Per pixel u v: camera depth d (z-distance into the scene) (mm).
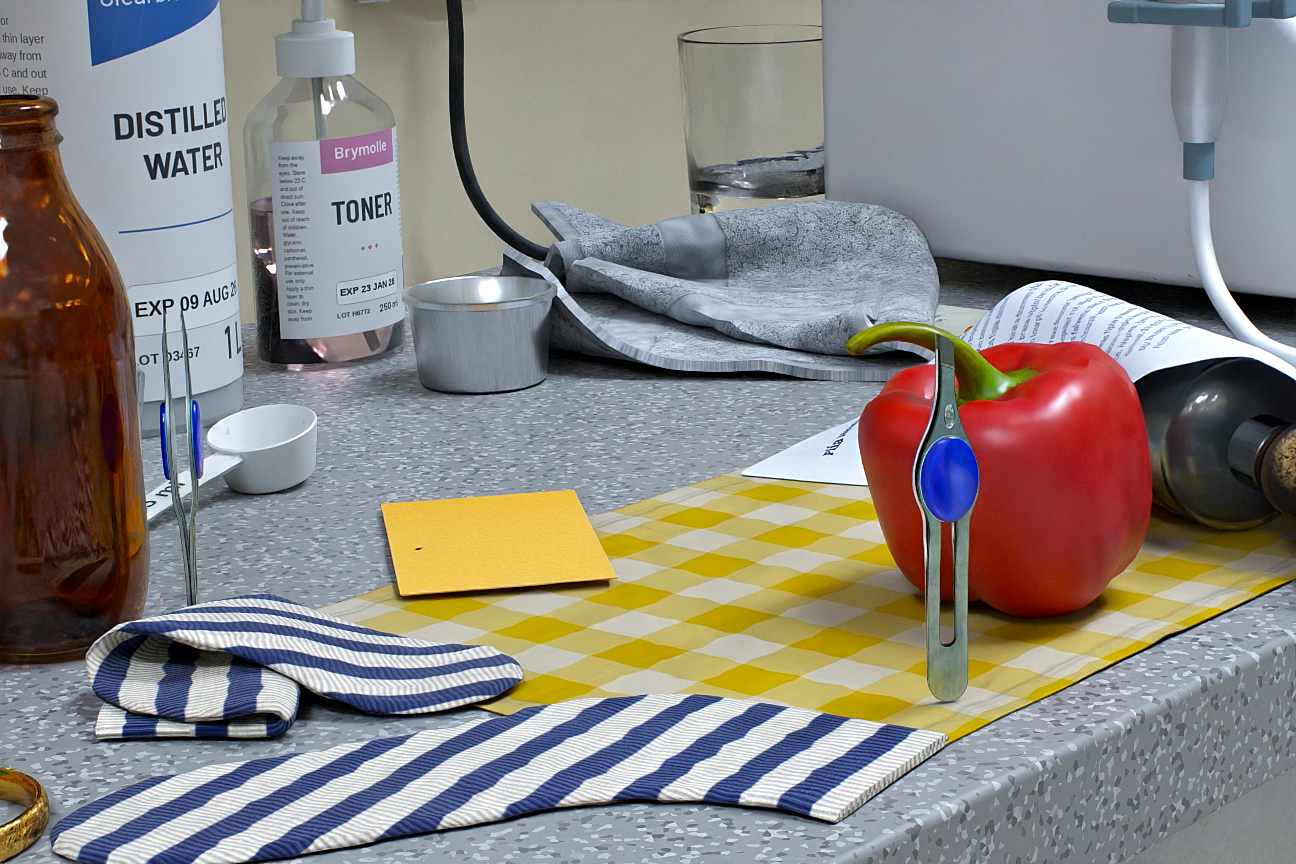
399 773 720
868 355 1159
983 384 830
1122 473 817
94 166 1056
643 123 1491
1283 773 907
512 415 1100
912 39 1293
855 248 1298
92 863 677
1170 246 1228
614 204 1482
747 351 1169
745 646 819
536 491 992
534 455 1040
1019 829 722
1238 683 796
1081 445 803
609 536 930
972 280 1327
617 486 995
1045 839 732
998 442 800
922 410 822
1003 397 825
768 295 1239
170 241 1071
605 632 835
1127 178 1235
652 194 1503
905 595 859
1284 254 1194
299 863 676
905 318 1176
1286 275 1196
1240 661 797
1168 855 861
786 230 1296
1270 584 858
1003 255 1285
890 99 1307
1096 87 1237
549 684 792
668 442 1052
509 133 1419
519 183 1428
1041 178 1263
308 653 786
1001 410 805
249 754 749
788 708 757
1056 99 1251
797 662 804
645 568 895
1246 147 1196
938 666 763
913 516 821
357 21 1335
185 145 1069
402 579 882
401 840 688
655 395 1125
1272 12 1153
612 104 1471
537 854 677
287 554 927
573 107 1450
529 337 1135
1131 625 823
